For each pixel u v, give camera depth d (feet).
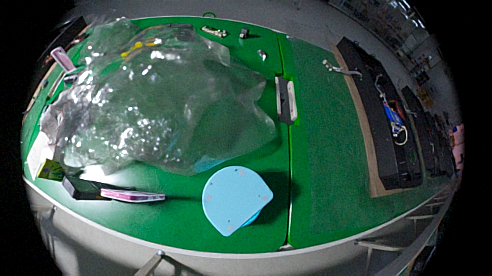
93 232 2.322
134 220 0.876
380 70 2.445
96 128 1.020
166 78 1.347
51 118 0.679
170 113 1.231
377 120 1.590
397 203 1.442
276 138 1.350
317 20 9.450
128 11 5.735
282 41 1.980
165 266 2.593
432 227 1.774
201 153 1.173
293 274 3.056
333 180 1.327
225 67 1.532
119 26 1.566
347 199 1.288
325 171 1.341
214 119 1.293
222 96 1.390
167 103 1.257
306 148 1.381
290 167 1.298
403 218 4.458
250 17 6.854
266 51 1.784
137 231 0.852
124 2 6.296
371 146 1.623
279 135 1.367
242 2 7.737
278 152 1.307
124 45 1.422
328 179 1.319
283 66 1.743
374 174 1.476
